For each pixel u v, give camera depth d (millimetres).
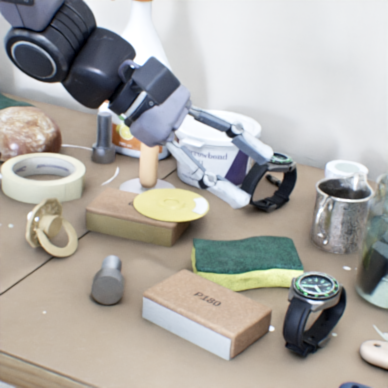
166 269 884
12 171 1024
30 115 1101
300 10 1125
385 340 792
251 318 761
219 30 1186
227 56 1194
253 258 863
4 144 1085
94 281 803
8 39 676
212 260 854
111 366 727
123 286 811
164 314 779
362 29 1098
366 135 1146
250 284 856
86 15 692
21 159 1059
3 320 779
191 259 907
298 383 724
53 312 796
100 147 1121
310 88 1157
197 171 721
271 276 859
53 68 681
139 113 706
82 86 693
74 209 996
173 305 772
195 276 821
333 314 793
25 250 900
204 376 723
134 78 636
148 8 1087
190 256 913
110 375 716
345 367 749
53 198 895
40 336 760
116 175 1094
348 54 1117
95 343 756
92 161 1130
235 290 850
